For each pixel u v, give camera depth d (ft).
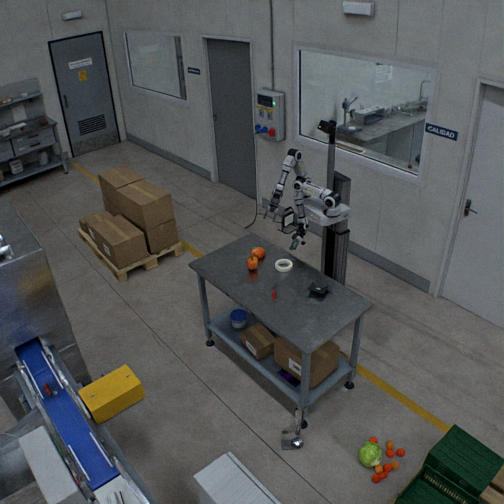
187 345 12.481
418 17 10.286
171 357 12.115
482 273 12.146
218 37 16.566
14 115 21.913
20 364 8.294
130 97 24.677
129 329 13.093
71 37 22.150
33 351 8.578
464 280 12.744
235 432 10.058
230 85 17.626
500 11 8.652
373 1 11.044
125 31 22.115
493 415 9.875
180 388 11.204
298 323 9.043
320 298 9.658
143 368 11.800
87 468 6.426
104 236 14.796
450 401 10.365
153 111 23.177
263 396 10.906
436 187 12.076
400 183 13.007
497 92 9.745
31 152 23.502
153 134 24.230
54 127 21.834
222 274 10.529
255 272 10.540
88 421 7.194
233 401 10.813
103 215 16.592
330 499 8.548
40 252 7.858
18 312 8.011
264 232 17.315
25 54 20.972
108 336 12.863
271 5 13.876
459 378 10.936
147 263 15.449
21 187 22.285
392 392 10.758
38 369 8.171
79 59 23.003
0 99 20.881
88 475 6.323
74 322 13.408
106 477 6.304
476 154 10.887
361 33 11.808
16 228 8.525
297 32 13.570
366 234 14.971
